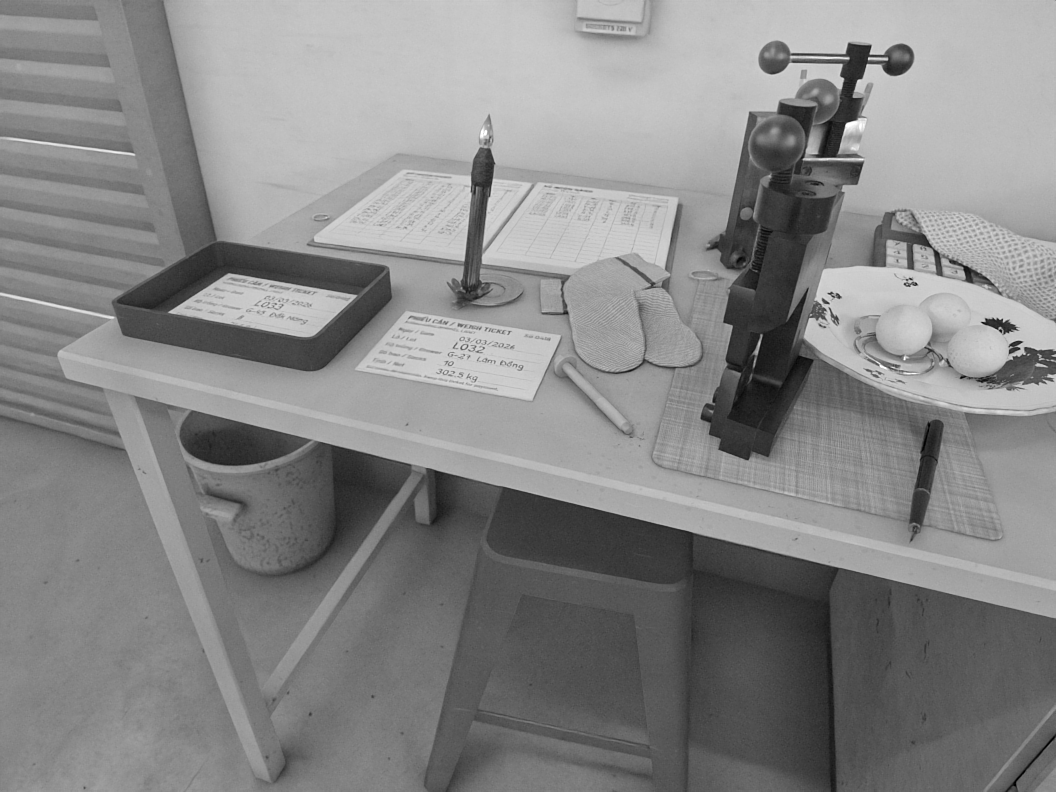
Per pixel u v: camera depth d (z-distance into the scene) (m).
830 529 0.435
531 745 1.074
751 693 1.158
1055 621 0.526
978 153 0.855
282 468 1.175
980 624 0.649
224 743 1.059
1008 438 0.519
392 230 0.791
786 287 0.411
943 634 0.728
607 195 0.907
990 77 0.809
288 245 0.773
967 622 0.677
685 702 0.854
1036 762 0.530
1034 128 0.823
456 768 1.041
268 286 0.676
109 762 1.027
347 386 0.549
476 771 1.039
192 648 1.194
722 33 0.873
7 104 1.221
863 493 0.460
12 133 1.252
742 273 0.442
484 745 1.072
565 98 0.975
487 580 0.820
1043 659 0.531
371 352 0.589
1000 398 0.490
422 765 1.043
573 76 0.956
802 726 1.111
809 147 0.689
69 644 1.190
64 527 1.414
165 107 1.127
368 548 1.207
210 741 1.061
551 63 0.956
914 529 0.422
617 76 0.939
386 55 1.020
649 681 0.834
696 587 1.341
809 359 0.545
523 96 0.992
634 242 0.779
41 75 1.159
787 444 0.501
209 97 1.149
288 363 0.566
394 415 0.520
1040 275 0.732
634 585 0.778
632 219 0.838
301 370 0.566
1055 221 0.868
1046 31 0.769
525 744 1.075
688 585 0.785
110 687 1.128
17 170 1.284
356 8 0.996
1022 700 0.548
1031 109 0.813
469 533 1.440
